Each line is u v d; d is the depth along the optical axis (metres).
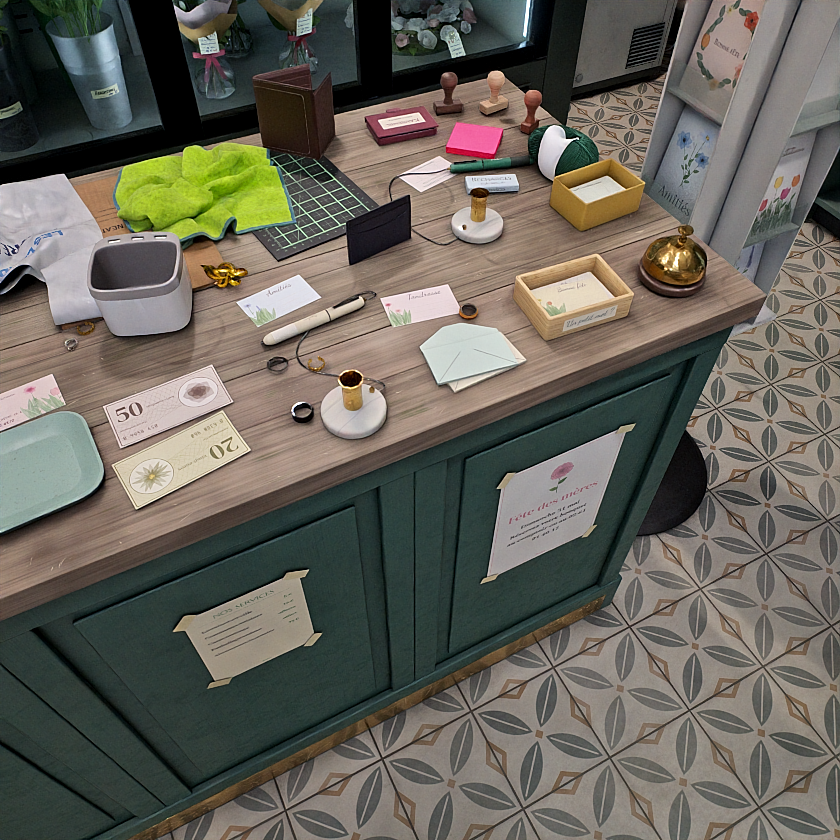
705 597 1.656
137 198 0.996
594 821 1.366
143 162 1.082
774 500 1.824
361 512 0.895
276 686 1.130
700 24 1.071
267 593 0.912
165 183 1.046
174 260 0.884
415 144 1.152
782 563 1.713
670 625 1.613
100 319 0.891
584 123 2.982
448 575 1.151
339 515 0.865
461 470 0.936
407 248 0.985
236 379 0.830
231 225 0.995
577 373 0.848
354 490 0.827
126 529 0.705
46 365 0.841
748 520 1.786
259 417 0.795
